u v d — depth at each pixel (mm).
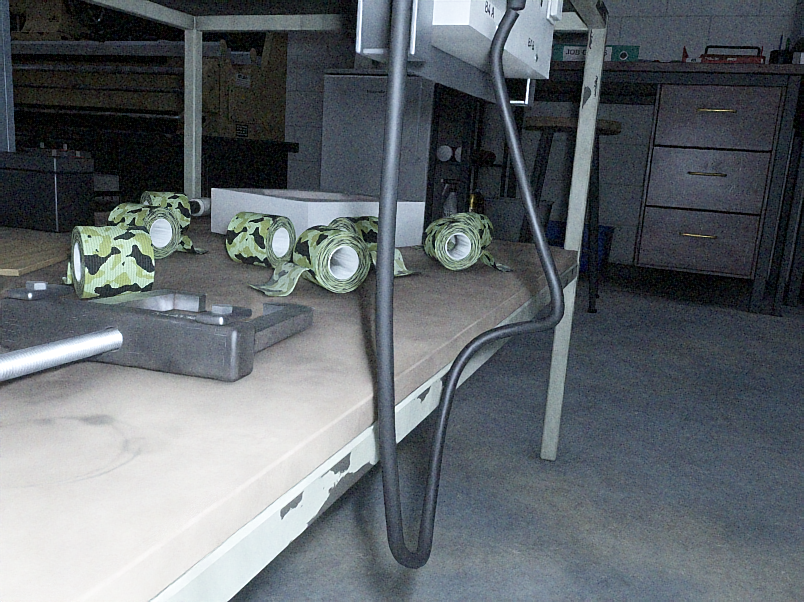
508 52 450
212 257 775
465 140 2810
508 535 907
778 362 1858
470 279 746
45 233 871
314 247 615
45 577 201
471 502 988
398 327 518
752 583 836
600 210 3562
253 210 923
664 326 2200
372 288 660
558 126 2278
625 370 1688
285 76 3518
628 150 3465
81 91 3311
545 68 559
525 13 474
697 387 1592
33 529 224
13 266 618
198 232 979
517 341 1893
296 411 340
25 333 394
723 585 828
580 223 1062
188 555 236
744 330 2220
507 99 406
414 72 425
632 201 3497
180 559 232
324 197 1060
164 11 1185
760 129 2403
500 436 1232
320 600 751
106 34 3891
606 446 1219
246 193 930
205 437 303
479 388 1483
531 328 422
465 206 2856
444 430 424
